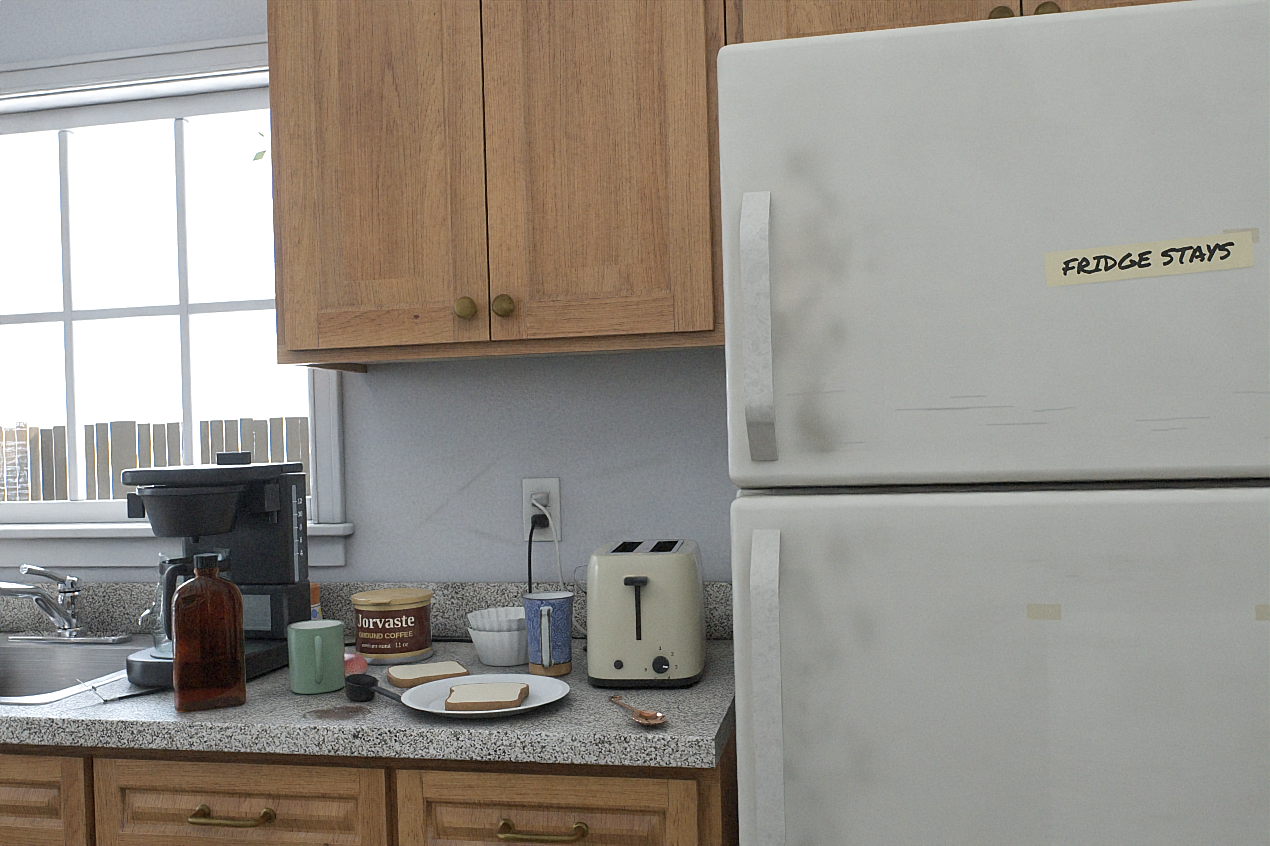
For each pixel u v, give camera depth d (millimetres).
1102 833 1103
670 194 1642
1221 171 1074
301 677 1613
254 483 1822
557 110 1676
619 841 1386
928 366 1132
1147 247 1088
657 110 1651
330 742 1433
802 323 1157
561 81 1674
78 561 2208
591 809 1394
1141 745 1095
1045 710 1113
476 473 2051
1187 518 1084
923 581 1135
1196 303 1080
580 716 1448
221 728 1464
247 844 1483
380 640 1809
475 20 1699
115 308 2292
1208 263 1077
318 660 1578
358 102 1741
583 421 2009
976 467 1123
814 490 1226
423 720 1451
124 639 2070
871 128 1141
